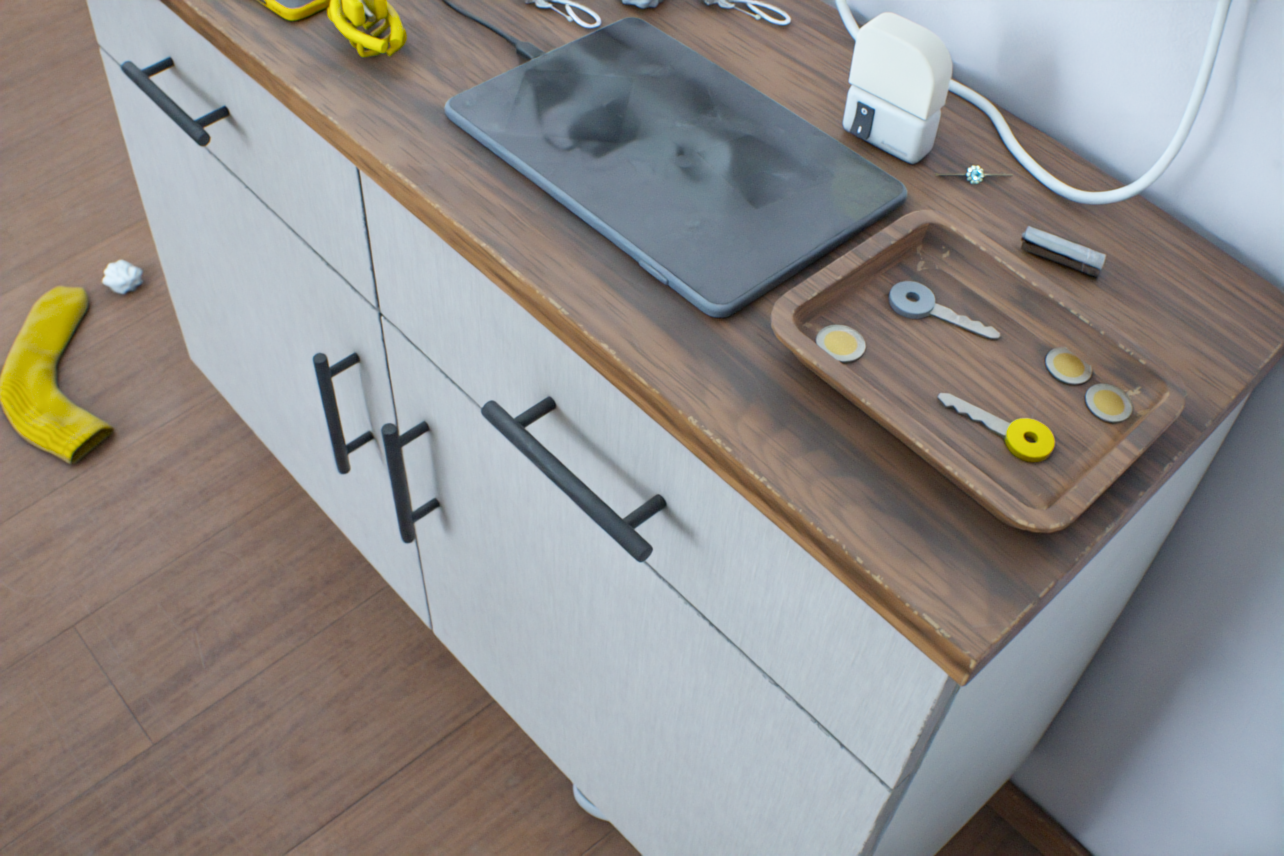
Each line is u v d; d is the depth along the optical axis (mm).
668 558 757
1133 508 615
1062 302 661
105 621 1397
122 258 1773
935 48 715
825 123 791
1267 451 804
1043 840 1246
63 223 1820
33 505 1494
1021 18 781
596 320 673
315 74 808
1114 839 1169
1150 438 603
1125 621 1005
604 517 709
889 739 666
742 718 797
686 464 681
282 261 1023
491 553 996
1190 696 986
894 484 611
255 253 1069
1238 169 713
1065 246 706
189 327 1399
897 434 617
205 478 1531
